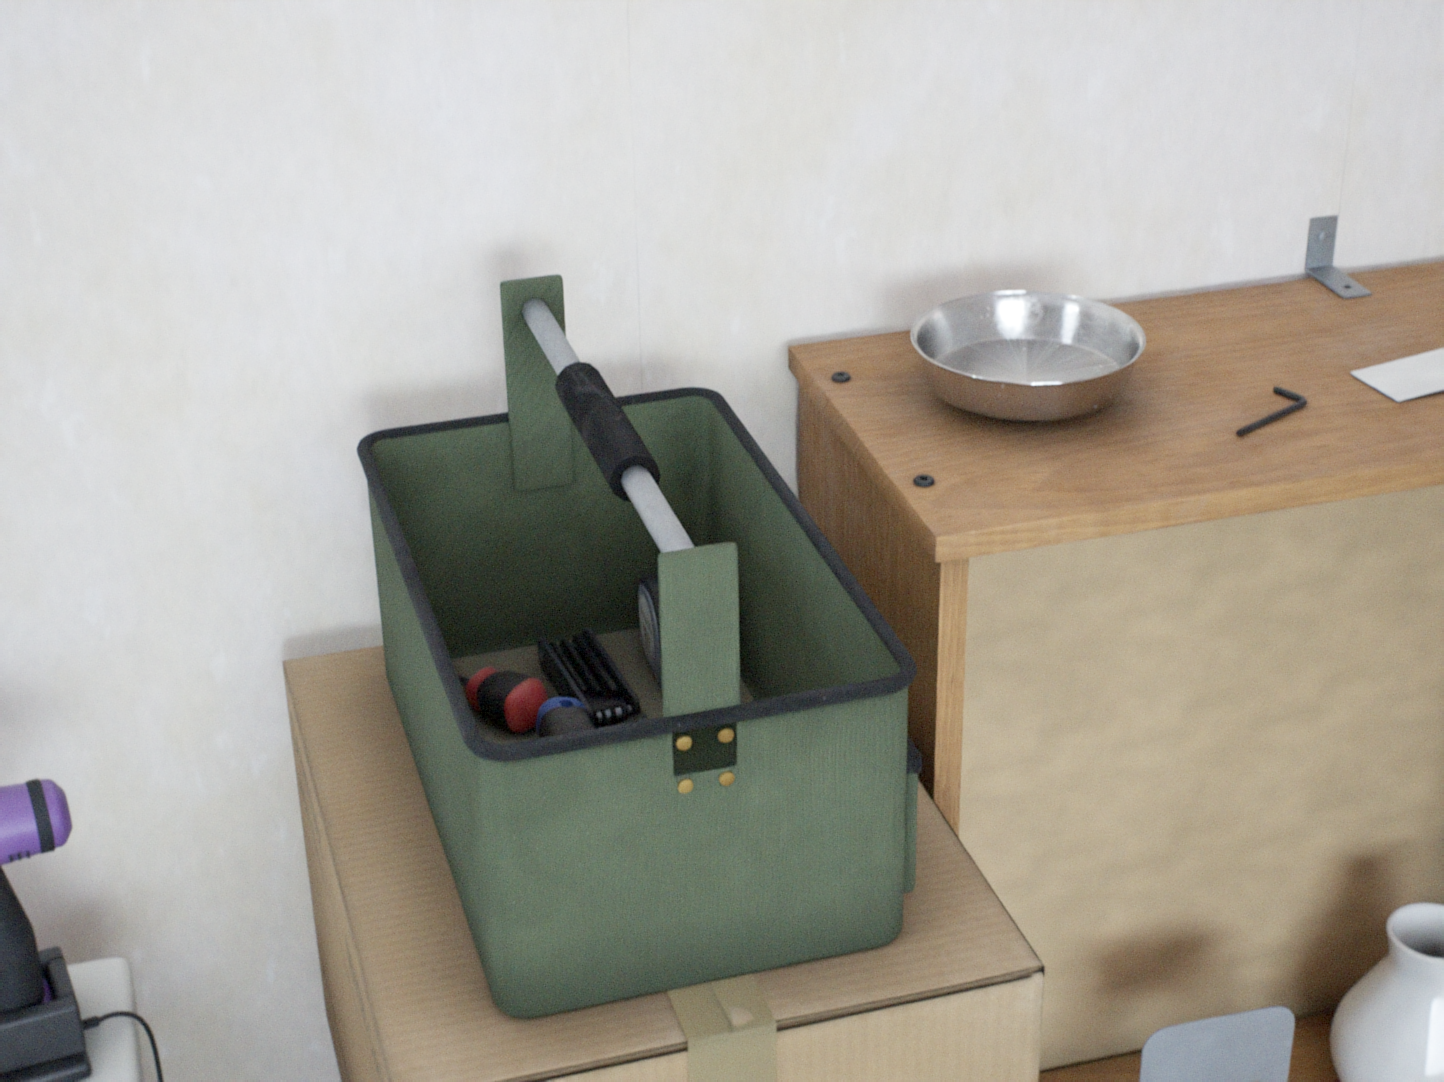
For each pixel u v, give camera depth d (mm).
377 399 1545
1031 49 1559
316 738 1474
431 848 1366
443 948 1284
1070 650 1772
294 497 1561
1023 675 1770
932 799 1403
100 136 1418
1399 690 1880
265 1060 1765
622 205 1530
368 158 1469
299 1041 1766
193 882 1676
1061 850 1860
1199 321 1617
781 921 1244
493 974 1222
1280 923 1963
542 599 1550
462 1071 1195
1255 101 1623
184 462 1528
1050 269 1639
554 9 1459
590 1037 1217
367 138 1463
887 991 1245
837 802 1219
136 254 1457
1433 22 1633
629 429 1267
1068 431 1466
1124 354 1516
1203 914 1934
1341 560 1804
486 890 1197
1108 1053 1977
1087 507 1374
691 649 1150
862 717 1199
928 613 1405
